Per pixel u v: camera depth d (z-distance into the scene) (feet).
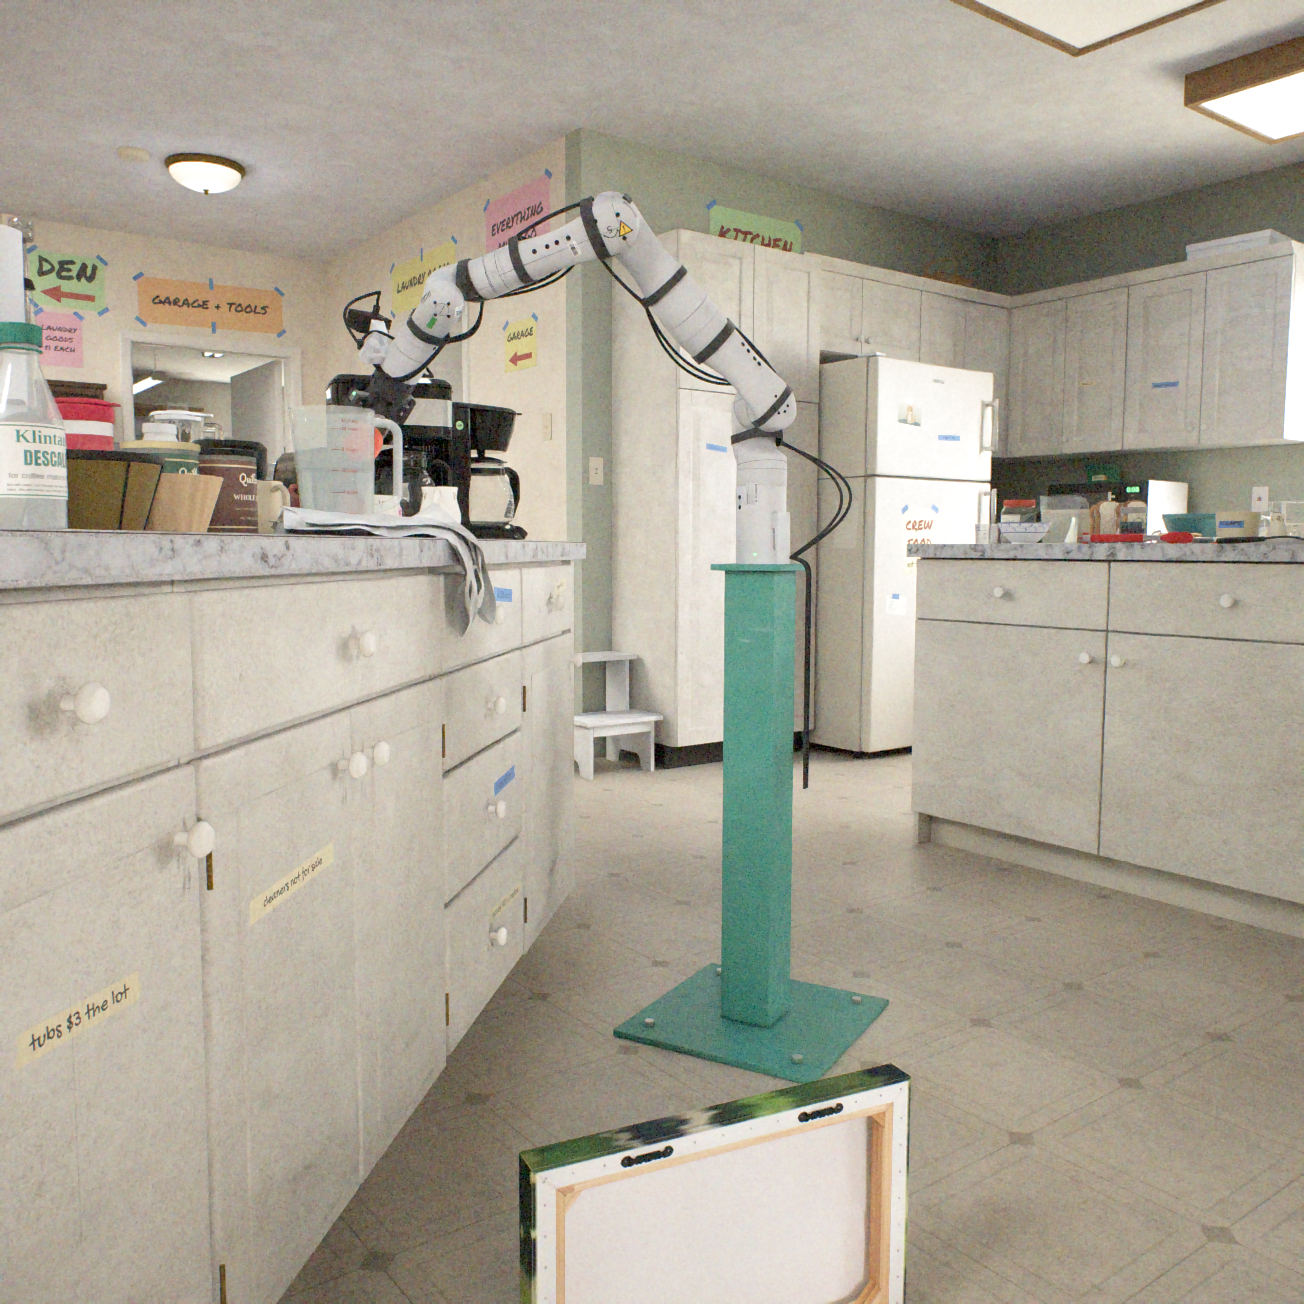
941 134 15.382
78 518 3.366
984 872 10.431
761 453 6.713
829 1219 4.289
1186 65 13.159
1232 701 8.762
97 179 17.388
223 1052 3.526
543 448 16.320
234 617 3.551
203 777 3.399
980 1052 6.710
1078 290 18.114
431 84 13.769
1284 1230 4.968
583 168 15.225
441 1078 6.361
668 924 8.967
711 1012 7.171
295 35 12.458
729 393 15.093
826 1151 4.257
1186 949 8.445
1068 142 15.670
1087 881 10.134
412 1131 5.784
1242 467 17.289
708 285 14.729
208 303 21.271
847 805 13.121
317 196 18.199
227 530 5.674
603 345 15.621
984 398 16.676
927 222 19.384
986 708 10.589
